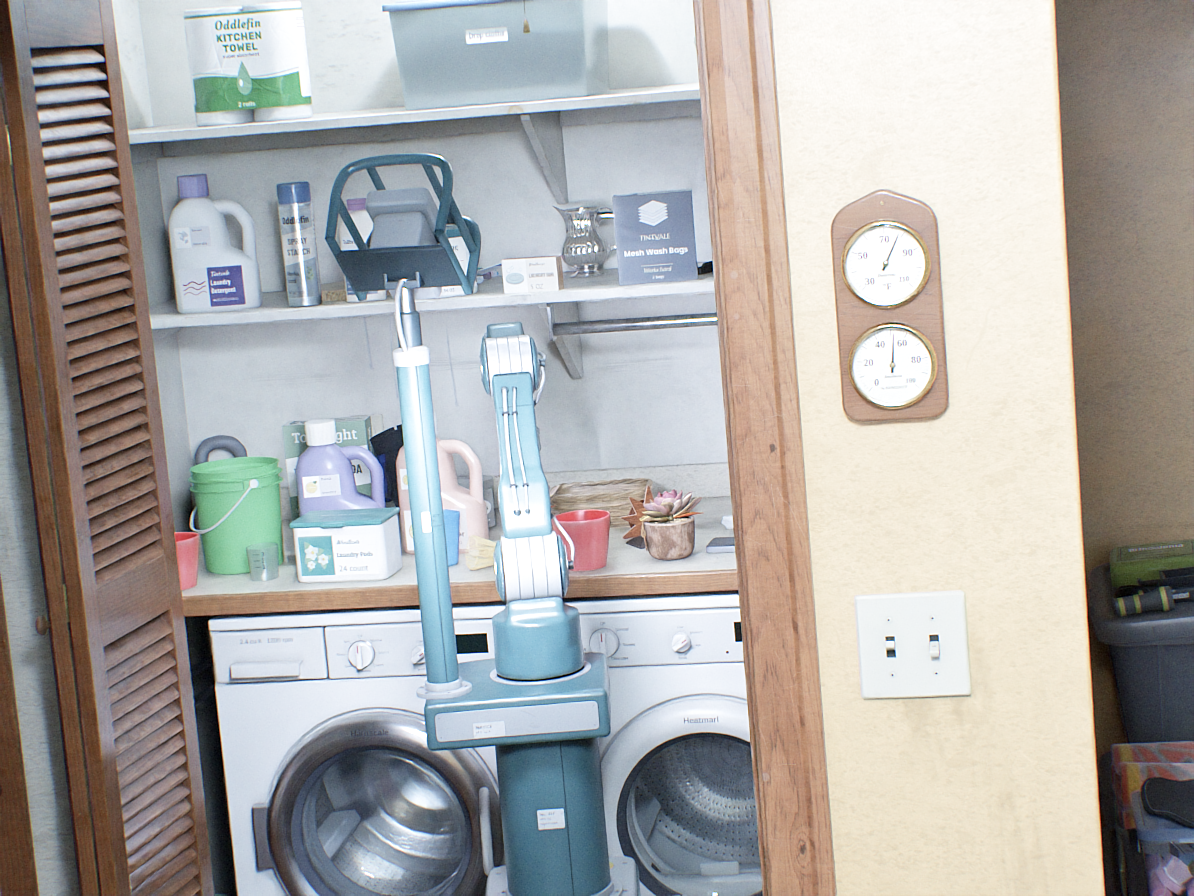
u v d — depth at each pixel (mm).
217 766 5555
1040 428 2679
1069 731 2731
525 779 4158
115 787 4387
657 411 5313
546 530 4173
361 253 3990
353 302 5031
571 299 4892
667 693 4656
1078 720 2728
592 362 5317
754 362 2702
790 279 2687
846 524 2730
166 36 5339
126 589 4451
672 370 5292
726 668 4630
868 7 2631
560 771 4151
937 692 2741
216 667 4784
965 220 2653
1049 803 2749
